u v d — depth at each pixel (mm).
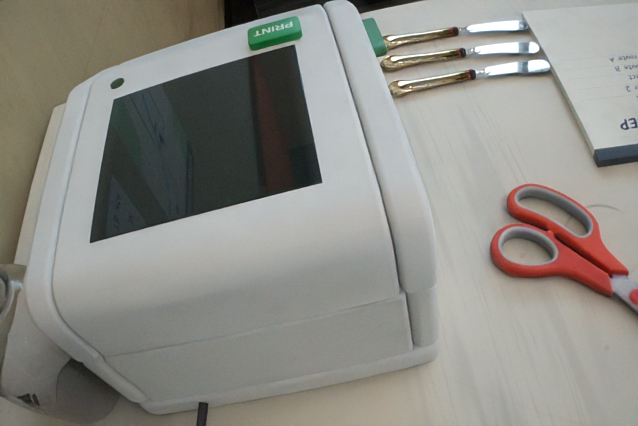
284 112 266
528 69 464
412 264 238
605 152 390
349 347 292
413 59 496
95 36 814
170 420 344
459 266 370
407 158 235
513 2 539
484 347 333
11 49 551
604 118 410
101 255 238
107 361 272
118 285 233
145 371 285
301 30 302
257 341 273
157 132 279
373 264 234
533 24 498
